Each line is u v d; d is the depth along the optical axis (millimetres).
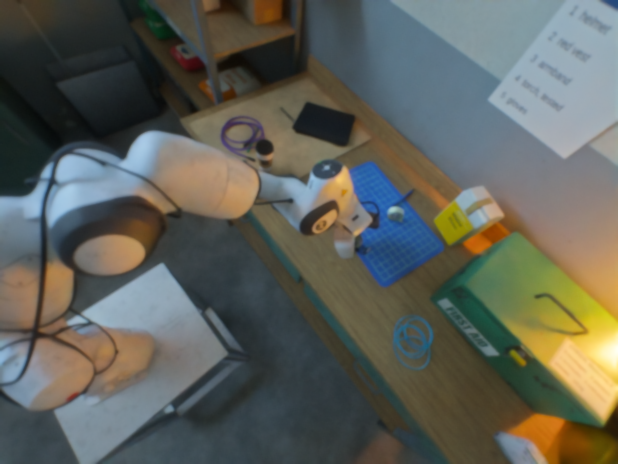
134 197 306
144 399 717
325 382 1438
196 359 772
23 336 416
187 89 1443
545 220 790
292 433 1325
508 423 706
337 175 545
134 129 1991
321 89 1177
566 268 816
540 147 703
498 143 778
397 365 734
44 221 292
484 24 659
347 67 1063
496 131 765
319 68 1148
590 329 659
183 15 1065
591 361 624
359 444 1340
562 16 549
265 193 596
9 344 397
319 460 1293
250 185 421
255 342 1479
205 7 1073
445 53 760
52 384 401
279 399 1379
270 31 1090
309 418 1360
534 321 650
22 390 390
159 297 831
